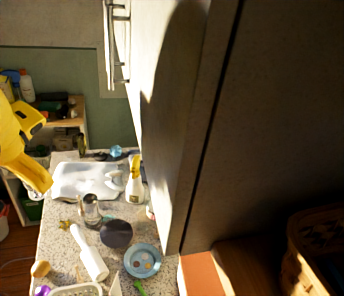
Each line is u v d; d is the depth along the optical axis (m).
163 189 0.306
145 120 0.399
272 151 0.245
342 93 0.218
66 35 1.449
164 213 0.309
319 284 0.216
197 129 0.208
